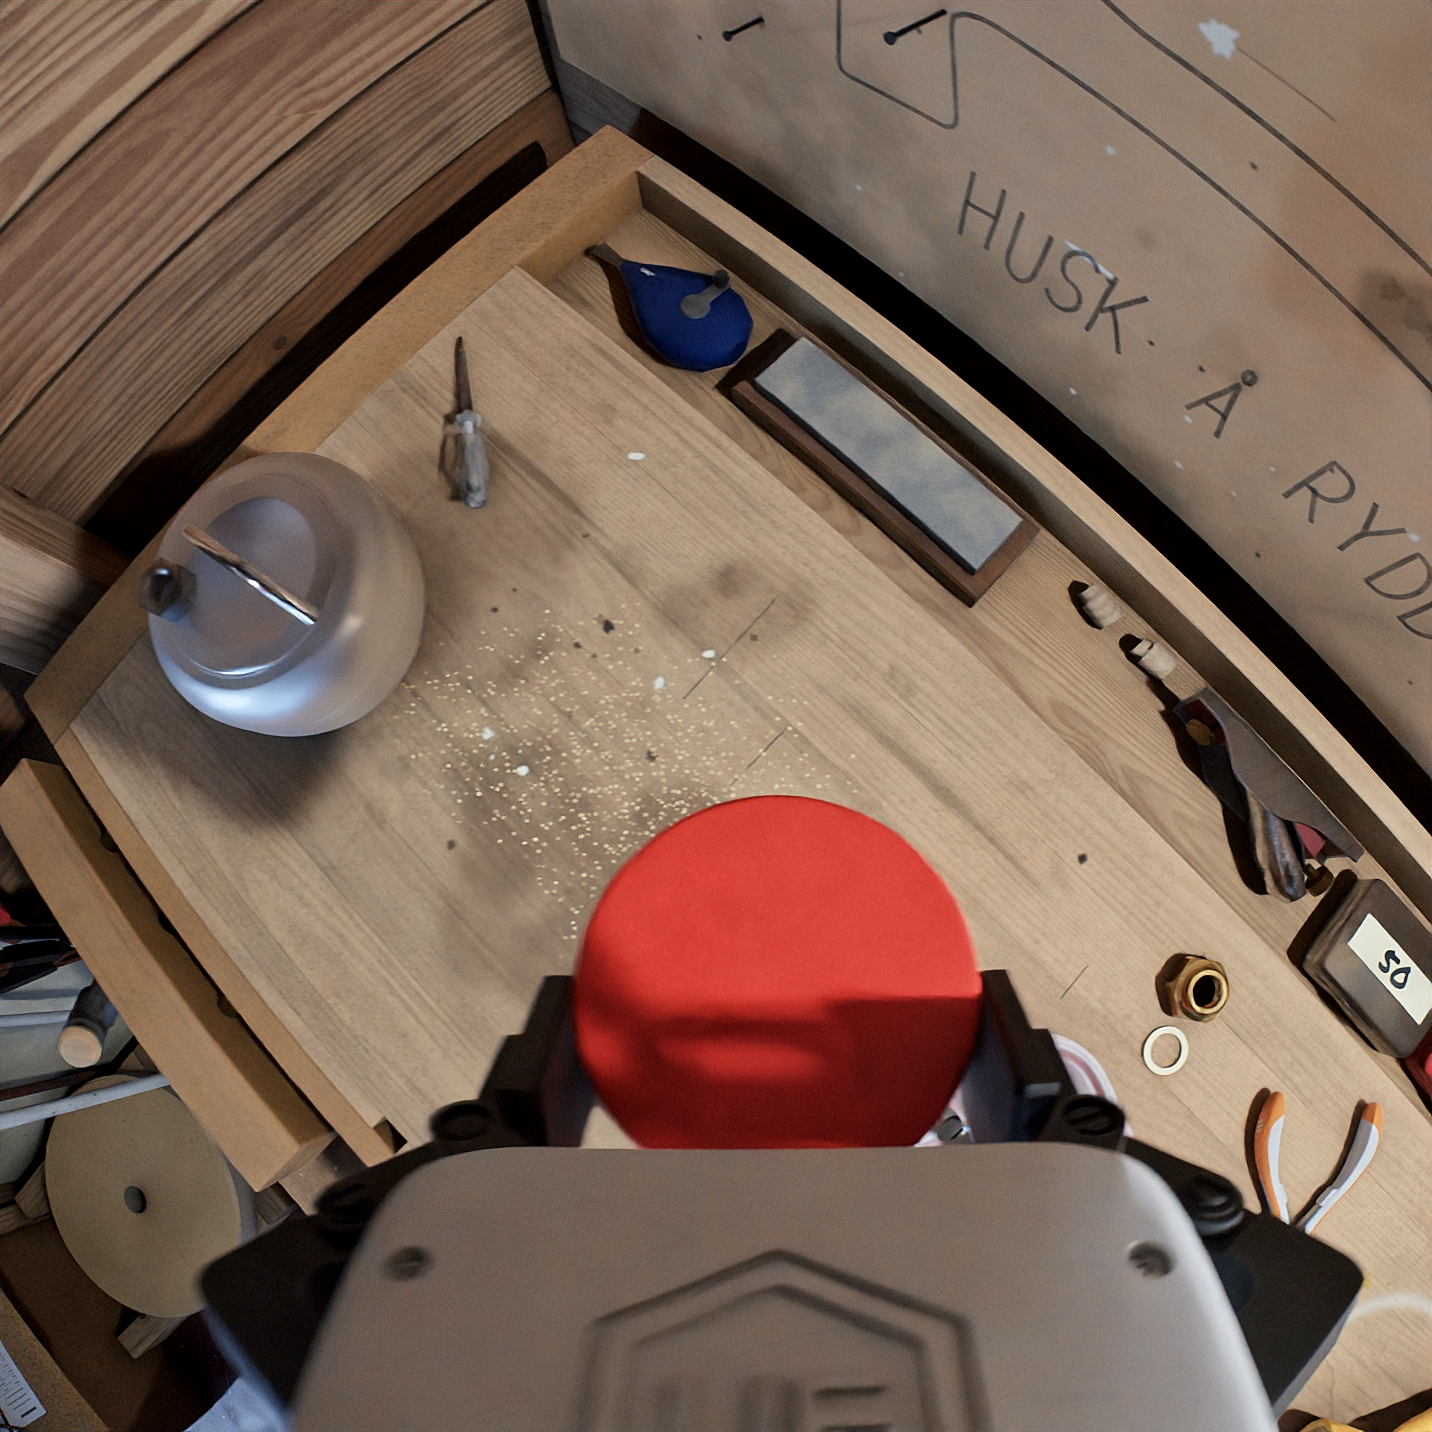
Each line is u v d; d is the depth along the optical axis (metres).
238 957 0.548
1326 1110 0.500
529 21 0.647
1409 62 0.231
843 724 0.558
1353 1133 0.496
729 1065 0.160
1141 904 0.530
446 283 0.628
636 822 0.553
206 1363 1.230
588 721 0.564
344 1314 0.083
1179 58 0.308
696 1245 0.092
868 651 0.565
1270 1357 0.089
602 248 0.660
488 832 0.556
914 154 0.488
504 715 0.568
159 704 0.581
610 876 0.548
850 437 0.605
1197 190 0.360
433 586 0.585
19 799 0.575
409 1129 0.526
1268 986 0.517
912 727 0.556
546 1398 0.073
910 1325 0.080
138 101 0.460
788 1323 0.082
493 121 0.713
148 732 0.578
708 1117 0.157
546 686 0.570
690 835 0.177
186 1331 1.242
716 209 0.629
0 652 0.580
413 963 0.544
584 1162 0.106
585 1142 0.521
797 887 0.172
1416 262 0.295
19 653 0.599
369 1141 0.525
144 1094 1.165
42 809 0.572
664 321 0.628
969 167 0.464
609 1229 0.095
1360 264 0.319
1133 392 0.513
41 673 0.591
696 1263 0.090
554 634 0.576
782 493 0.586
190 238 0.580
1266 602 0.579
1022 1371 0.073
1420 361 0.330
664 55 0.572
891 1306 0.083
